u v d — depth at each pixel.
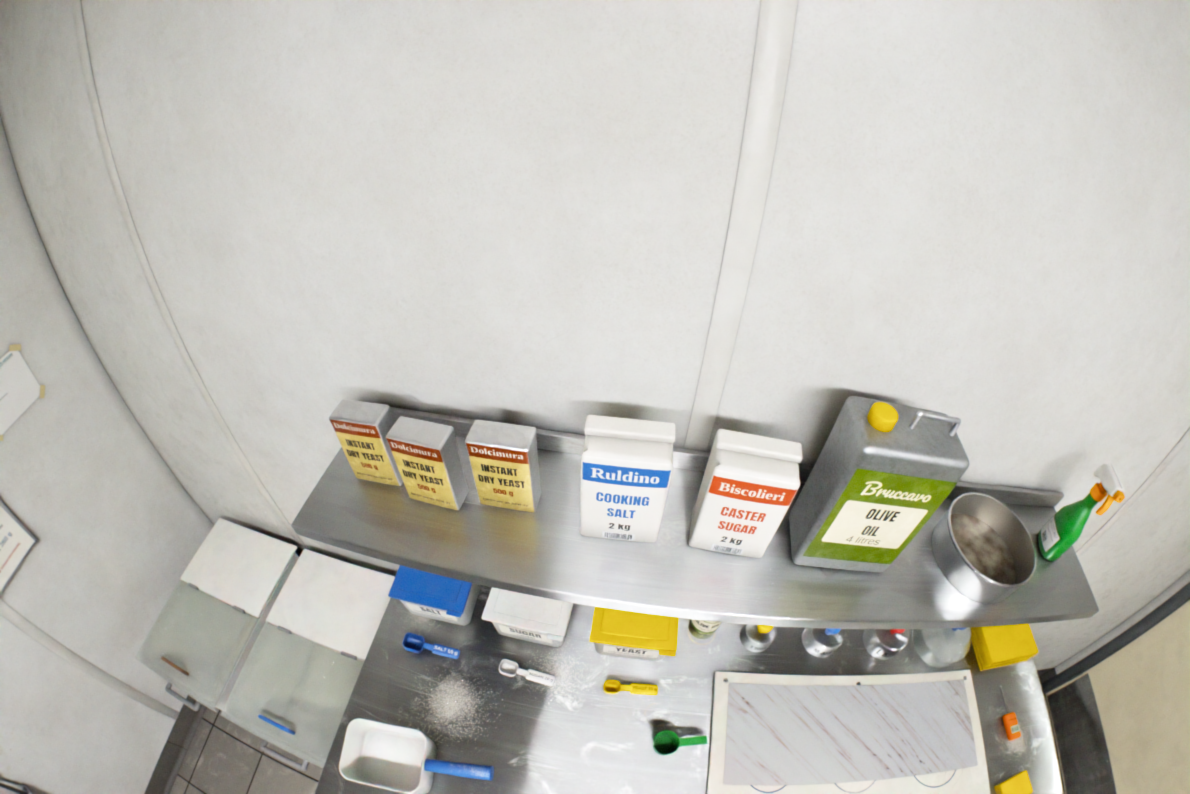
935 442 0.513
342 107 0.501
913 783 0.713
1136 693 0.955
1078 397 0.597
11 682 0.546
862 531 0.600
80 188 0.586
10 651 0.574
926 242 0.512
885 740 0.801
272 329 0.783
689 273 0.609
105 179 0.574
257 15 0.403
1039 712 0.779
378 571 1.416
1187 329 0.444
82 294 0.801
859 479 0.536
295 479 1.132
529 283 0.655
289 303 0.735
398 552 0.671
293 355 0.820
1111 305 0.478
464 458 0.824
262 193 0.594
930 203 0.478
